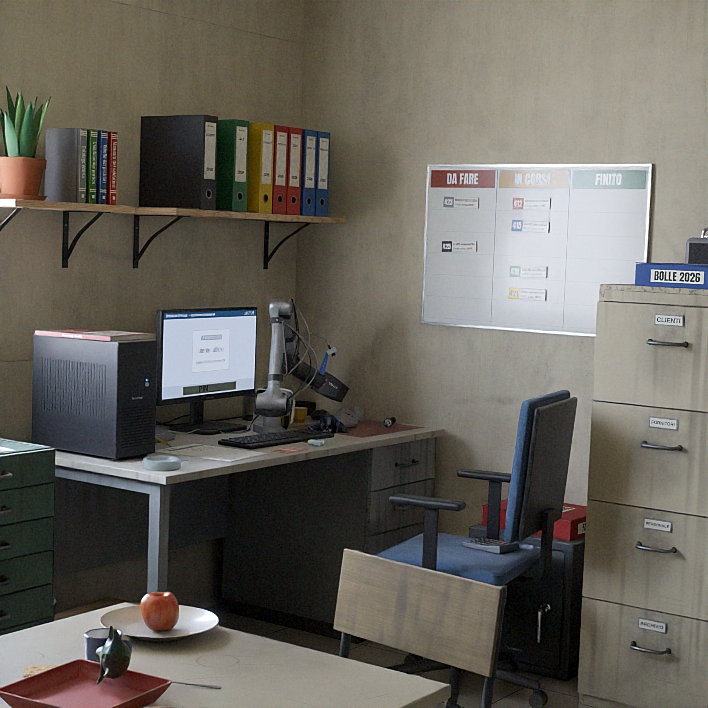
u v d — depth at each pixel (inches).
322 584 193.15
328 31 212.77
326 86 213.47
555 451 165.38
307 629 195.97
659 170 182.23
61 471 163.74
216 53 199.36
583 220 188.38
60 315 178.74
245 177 188.78
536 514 162.25
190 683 80.54
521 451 157.53
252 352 197.69
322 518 192.59
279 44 210.89
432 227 202.66
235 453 169.95
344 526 190.41
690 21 178.82
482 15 196.78
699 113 178.67
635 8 183.17
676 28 179.97
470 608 102.64
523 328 194.57
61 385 165.35
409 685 82.16
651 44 182.08
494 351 198.14
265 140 191.69
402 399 207.84
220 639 90.15
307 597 194.79
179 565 201.39
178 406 198.56
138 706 75.80
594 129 187.43
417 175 204.45
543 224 191.67
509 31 194.36
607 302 162.19
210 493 199.01
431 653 104.69
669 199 181.60
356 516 189.08
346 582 111.40
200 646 88.45
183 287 197.48
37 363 167.66
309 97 215.49
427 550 160.17
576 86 188.70
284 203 196.26
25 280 173.50
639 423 160.57
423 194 203.98
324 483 192.11
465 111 199.14
